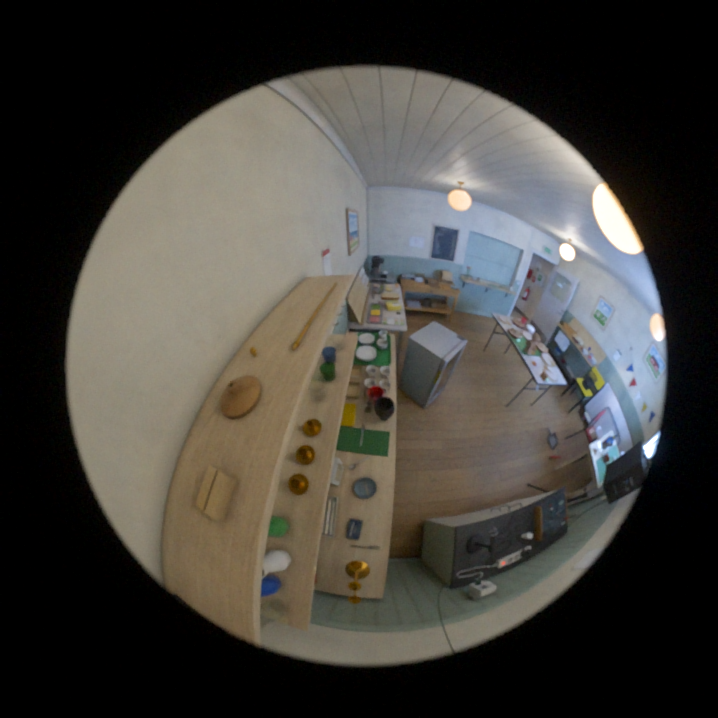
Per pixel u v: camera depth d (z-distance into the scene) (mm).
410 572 631
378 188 2038
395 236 2735
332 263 1036
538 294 3068
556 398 1915
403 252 2959
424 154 649
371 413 1113
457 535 579
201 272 207
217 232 207
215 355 287
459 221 2262
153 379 136
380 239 2815
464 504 1226
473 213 2057
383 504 724
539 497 667
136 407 96
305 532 325
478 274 3098
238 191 198
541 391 2065
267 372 304
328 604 248
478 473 1432
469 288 3264
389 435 1003
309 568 241
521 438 1606
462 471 1481
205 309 242
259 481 171
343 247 1251
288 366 314
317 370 748
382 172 1255
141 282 85
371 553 531
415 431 1861
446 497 1314
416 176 1284
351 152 703
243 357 336
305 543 300
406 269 3218
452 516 1086
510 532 483
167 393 165
